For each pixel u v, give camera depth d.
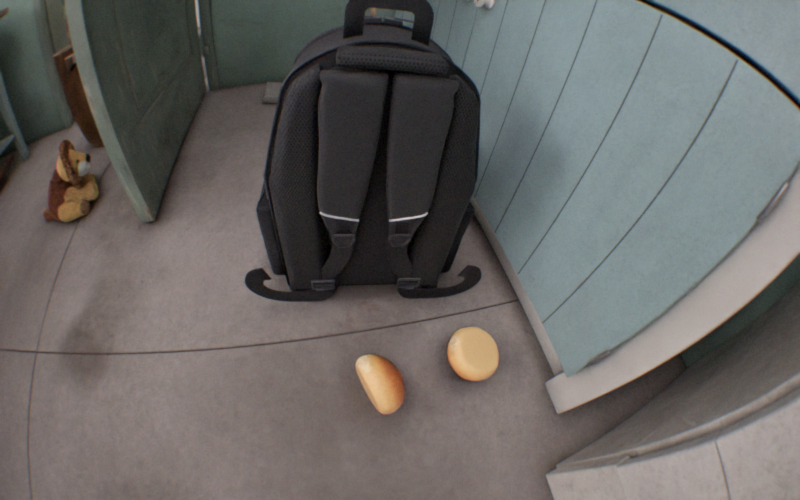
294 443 0.417
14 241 0.489
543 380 0.538
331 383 0.493
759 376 0.151
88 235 0.578
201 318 0.522
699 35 0.166
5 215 0.531
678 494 0.149
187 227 0.652
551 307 0.483
